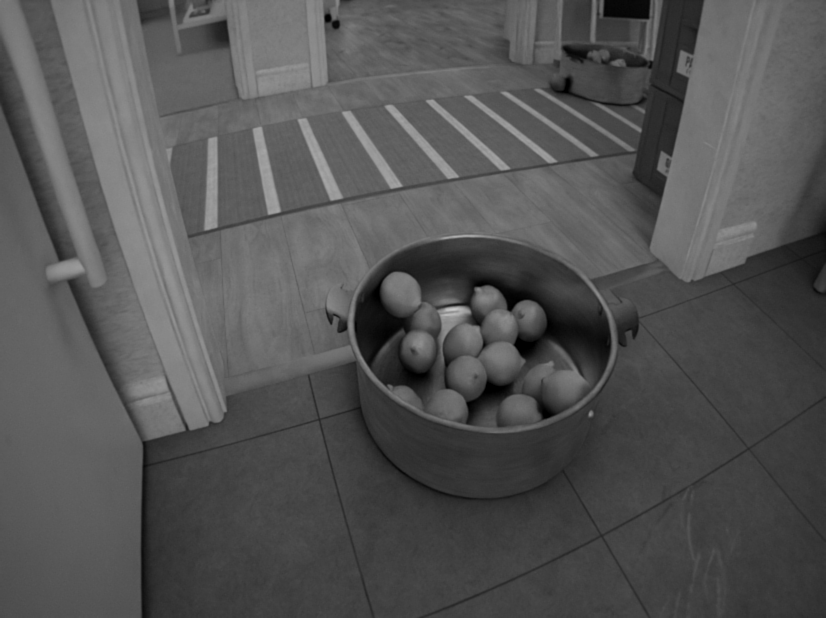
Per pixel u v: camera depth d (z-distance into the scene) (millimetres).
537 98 1813
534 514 616
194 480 650
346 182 1288
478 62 2206
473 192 1246
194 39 2983
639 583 537
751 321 881
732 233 950
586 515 611
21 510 299
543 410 700
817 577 512
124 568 456
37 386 366
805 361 795
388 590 547
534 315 800
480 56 2295
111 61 422
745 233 968
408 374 794
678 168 920
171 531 591
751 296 939
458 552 582
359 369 658
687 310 908
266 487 647
